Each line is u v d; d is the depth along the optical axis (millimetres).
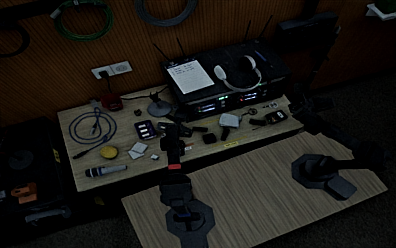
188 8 1204
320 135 1538
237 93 1462
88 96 1628
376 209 2088
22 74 1312
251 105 1630
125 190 2222
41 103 1557
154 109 1616
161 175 2100
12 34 1096
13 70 1271
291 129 1551
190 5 1194
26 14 1030
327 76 2346
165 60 1535
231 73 1425
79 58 1333
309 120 992
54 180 1401
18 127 1548
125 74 1544
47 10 1042
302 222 1335
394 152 2289
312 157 1473
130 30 1269
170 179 1024
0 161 1237
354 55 2139
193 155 1500
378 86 2587
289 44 1642
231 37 1522
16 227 1587
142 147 1516
